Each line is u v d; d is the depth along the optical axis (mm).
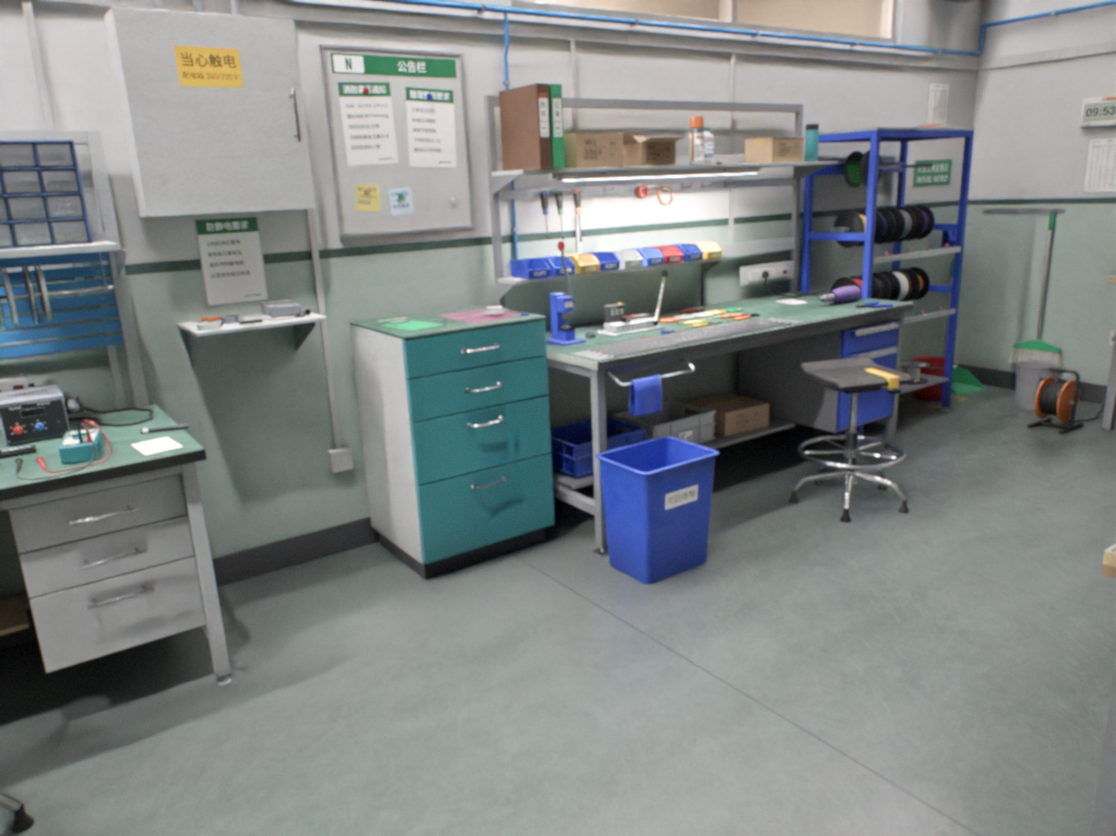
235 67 2777
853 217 4577
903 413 5183
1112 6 4765
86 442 2300
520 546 3467
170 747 2296
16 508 2188
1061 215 5189
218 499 3185
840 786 2041
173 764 2226
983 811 1942
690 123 3902
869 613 2839
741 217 4478
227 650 2780
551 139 3319
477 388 3138
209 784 2143
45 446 2460
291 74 2882
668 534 3097
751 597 2982
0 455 2346
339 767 2186
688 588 3068
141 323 2912
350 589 3174
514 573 3248
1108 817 1396
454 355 3054
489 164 3506
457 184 3475
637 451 3281
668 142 3769
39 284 2511
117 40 2576
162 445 2415
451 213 3485
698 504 3152
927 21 5045
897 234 4792
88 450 2285
